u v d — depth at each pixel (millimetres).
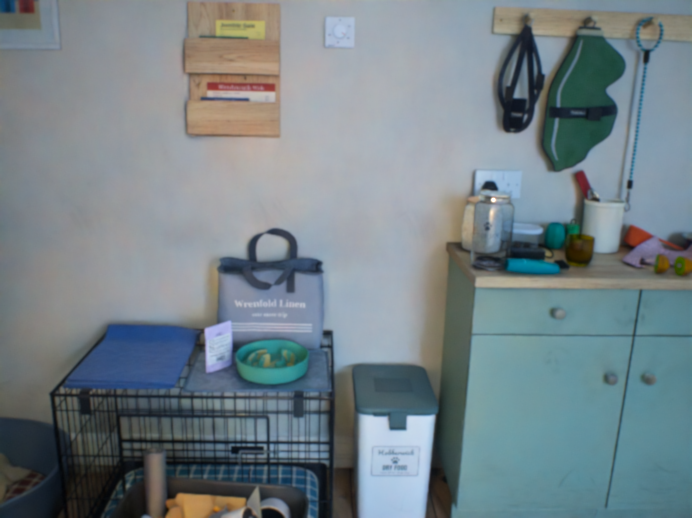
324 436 2214
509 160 1980
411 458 1860
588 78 1859
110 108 1905
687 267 1669
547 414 1777
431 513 1992
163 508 1270
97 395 1605
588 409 1776
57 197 1971
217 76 1878
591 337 1718
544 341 1718
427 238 2039
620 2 1864
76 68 1872
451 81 1912
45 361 2114
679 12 1876
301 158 1961
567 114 1881
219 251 2031
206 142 1940
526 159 1980
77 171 1952
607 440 1804
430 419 1828
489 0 1854
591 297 1688
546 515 1929
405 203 2007
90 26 1842
